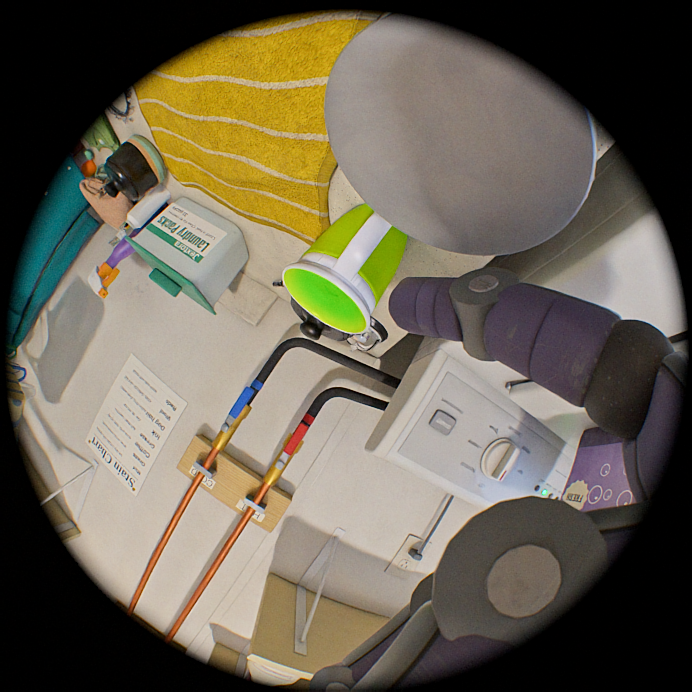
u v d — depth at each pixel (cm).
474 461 35.1
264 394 54.2
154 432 48.0
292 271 19.4
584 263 12.8
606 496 15.3
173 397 50.7
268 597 35.2
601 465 18.4
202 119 18.6
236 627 38.3
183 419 50.2
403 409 35.2
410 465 35.2
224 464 46.0
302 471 51.4
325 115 5.5
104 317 51.9
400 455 35.2
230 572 42.9
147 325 53.5
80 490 40.0
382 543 49.5
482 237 6.6
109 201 36.8
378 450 35.0
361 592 45.6
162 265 33.4
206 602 39.3
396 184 6.7
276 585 40.4
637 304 11.2
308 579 44.8
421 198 6.7
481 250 7.0
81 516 38.0
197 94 15.3
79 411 45.2
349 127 5.6
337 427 54.4
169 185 36.5
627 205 8.9
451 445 35.2
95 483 41.8
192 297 43.0
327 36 8.5
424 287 7.4
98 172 39.0
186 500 40.6
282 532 47.5
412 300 7.6
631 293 11.2
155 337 53.2
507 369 29.6
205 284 37.7
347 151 6.4
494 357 5.9
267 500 45.6
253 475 47.3
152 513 43.4
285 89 13.3
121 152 23.4
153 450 47.0
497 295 5.5
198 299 40.3
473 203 5.8
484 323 5.9
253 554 45.1
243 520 41.5
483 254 7.1
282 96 14.0
